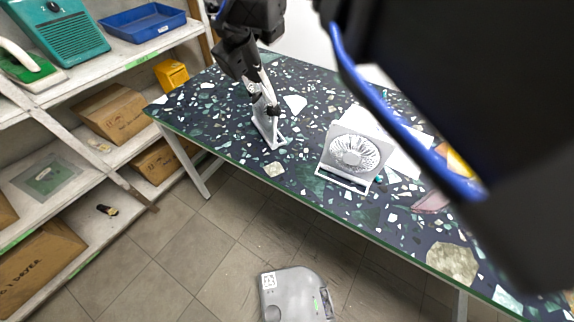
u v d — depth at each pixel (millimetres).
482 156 55
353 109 772
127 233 1222
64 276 981
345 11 116
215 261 1139
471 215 53
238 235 1224
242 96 810
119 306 1013
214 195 1378
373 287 1076
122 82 1164
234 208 1325
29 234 853
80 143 785
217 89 835
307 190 566
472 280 442
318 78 893
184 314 998
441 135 66
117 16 929
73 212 1170
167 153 1221
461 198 58
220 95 812
